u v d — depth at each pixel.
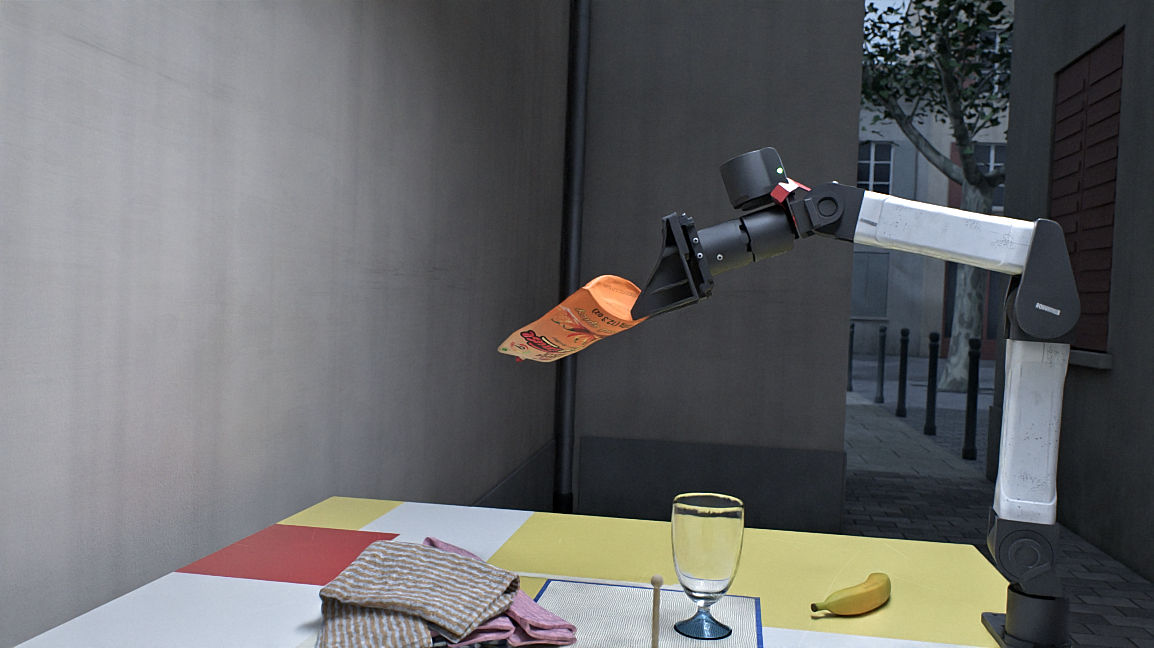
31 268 1.101
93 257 1.209
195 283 1.447
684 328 4.772
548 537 1.472
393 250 2.312
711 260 1.105
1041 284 1.004
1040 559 1.013
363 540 1.411
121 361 1.275
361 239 2.104
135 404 1.310
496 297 3.400
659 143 4.767
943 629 1.117
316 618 1.070
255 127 1.610
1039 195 5.766
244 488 1.626
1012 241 1.024
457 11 2.763
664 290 1.095
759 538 1.518
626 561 1.354
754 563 1.370
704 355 4.761
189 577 1.201
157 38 1.324
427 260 2.583
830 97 4.644
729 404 4.749
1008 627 1.052
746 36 4.694
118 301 1.263
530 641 0.982
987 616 1.138
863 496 5.739
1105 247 4.790
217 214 1.501
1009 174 6.394
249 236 1.605
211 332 1.498
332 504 1.638
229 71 1.518
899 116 14.414
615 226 4.808
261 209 1.643
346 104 1.989
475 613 0.958
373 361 2.210
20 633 1.109
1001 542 1.030
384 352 2.281
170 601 1.108
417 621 0.963
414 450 2.543
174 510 1.417
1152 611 3.694
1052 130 5.616
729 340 4.741
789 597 1.216
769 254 1.113
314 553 1.332
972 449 7.316
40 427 1.127
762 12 4.680
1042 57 5.823
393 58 2.255
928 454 7.524
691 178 4.749
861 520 5.086
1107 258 4.759
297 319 1.802
